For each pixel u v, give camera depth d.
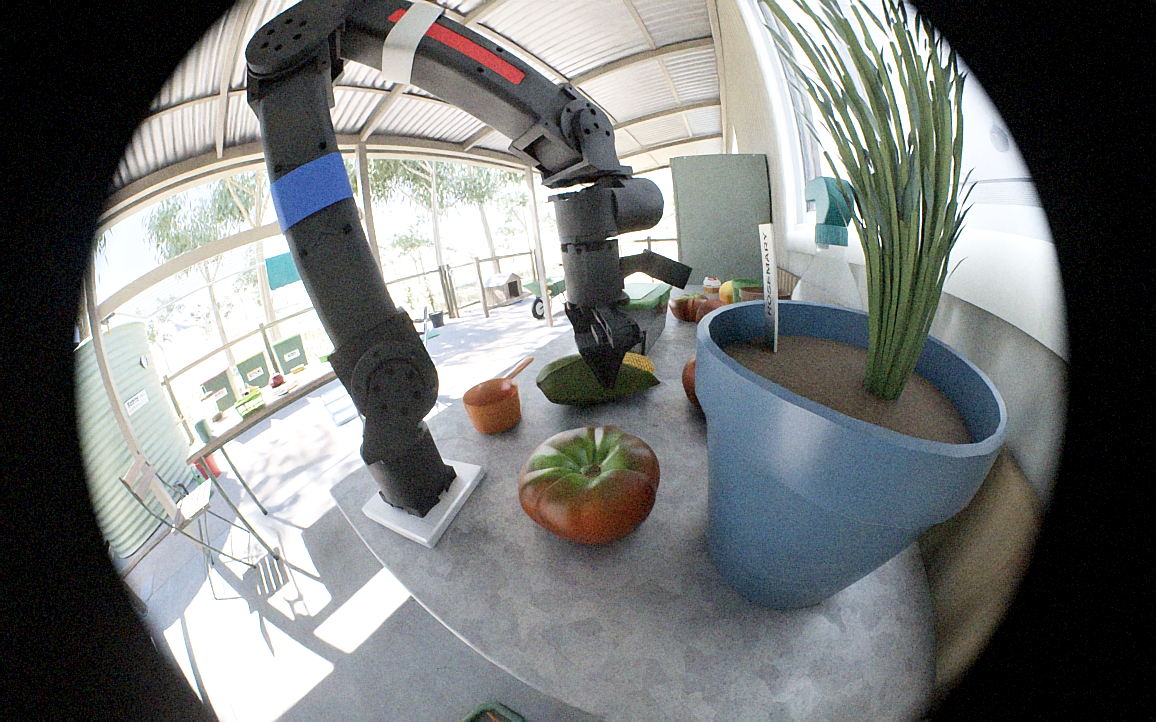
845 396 0.088
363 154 1.432
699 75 1.485
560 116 0.170
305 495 1.257
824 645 0.066
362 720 0.271
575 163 0.208
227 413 0.832
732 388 0.080
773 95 0.461
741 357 0.136
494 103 0.153
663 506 0.192
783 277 0.672
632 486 0.149
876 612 0.062
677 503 0.192
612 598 0.133
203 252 0.640
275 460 1.579
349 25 0.053
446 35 0.097
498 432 0.305
